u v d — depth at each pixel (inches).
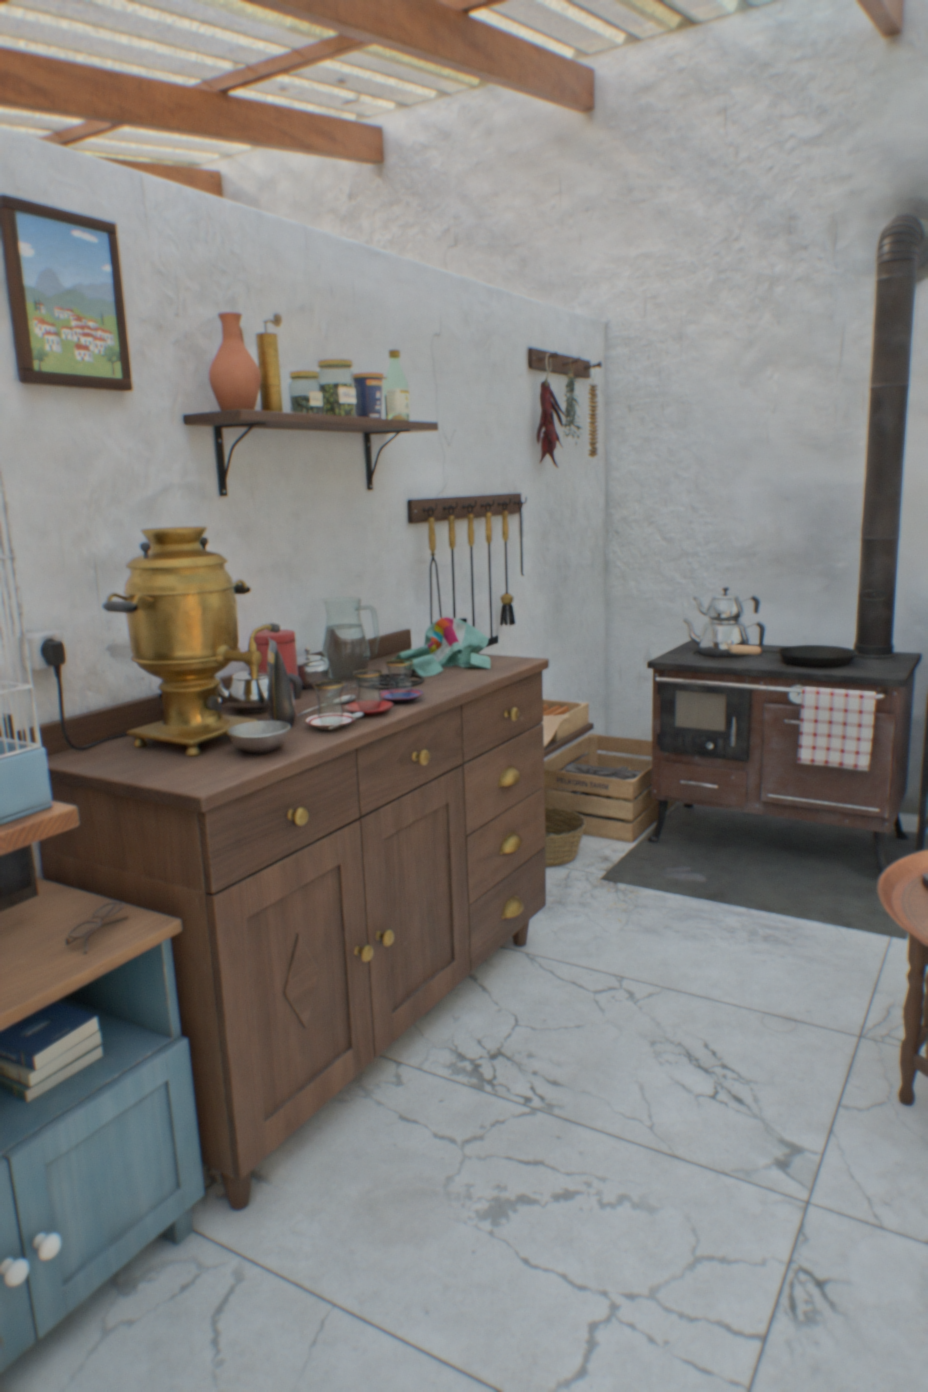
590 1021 91.89
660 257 146.56
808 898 116.47
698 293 144.75
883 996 94.45
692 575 154.06
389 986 80.46
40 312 66.71
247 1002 65.20
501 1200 69.41
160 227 75.95
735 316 142.64
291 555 92.64
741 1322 58.76
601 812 137.66
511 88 128.23
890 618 126.14
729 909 114.34
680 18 137.99
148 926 61.02
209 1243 66.38
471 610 123.49
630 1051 86.86
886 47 126.01
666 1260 63.59
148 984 63.86
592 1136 75.82
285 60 127.43
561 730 124.79
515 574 133.28
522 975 100.87
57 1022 61.21
